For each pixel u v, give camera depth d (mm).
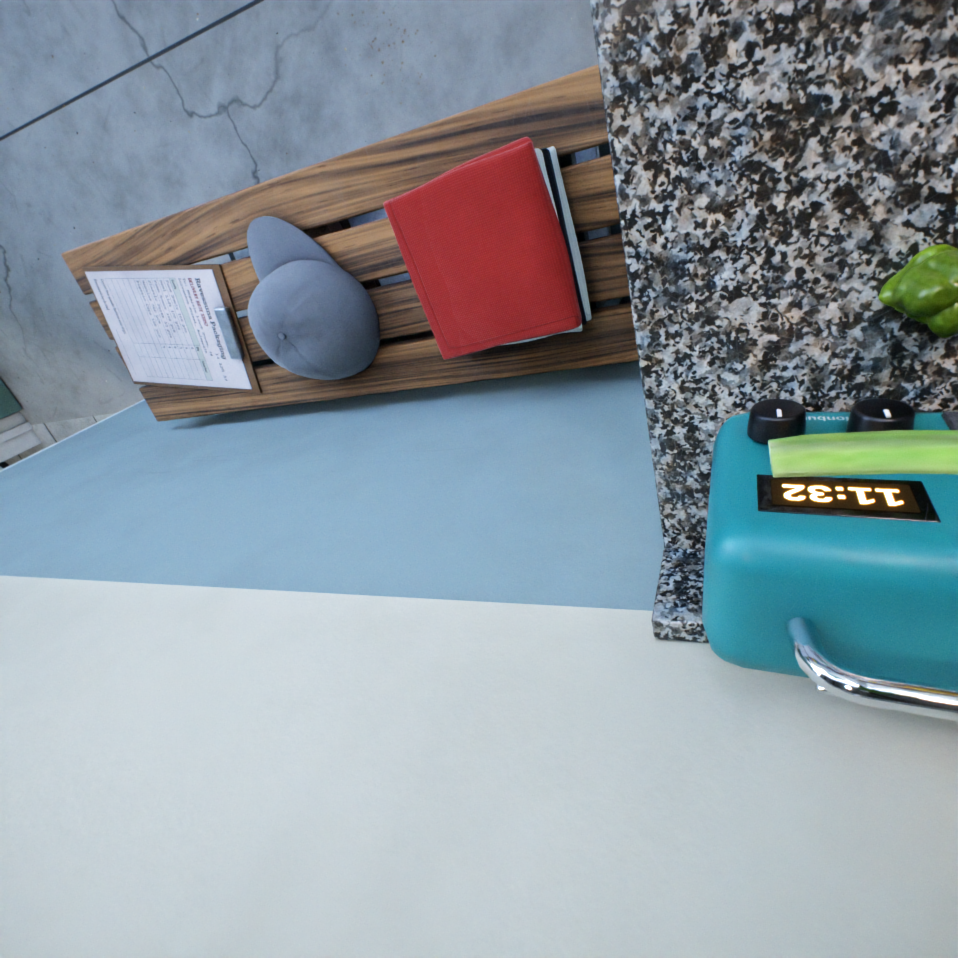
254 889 307
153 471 1003
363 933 274
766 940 234
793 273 313
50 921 320
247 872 316
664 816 286
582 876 272
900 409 278
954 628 224
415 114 1126
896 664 241
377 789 340
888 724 297
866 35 255
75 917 319
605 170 669
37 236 1641
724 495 275
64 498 998
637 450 623
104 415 1975
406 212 686
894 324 310
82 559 748
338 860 309
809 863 253
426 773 341
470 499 622
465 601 473
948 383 316
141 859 340
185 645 519
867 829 259
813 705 317
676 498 412
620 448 637
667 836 277
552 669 386
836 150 279
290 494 760
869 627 236
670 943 241
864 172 280
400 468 743
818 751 294
